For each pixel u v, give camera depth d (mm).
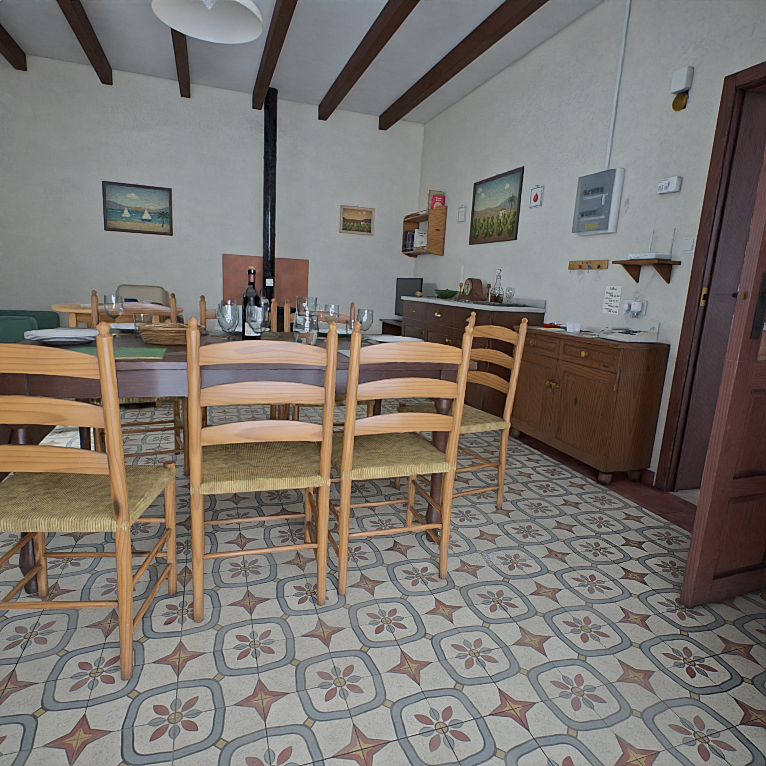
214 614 1549
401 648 1450
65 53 4378
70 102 4615
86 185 4784
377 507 2354
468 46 3647
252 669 1341
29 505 1251
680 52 2636
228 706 1223
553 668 1407
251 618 1543
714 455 1613
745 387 1577
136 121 4812
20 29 3977
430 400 4630
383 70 4350
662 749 1173
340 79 4438
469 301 4538
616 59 3046
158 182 4975
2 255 4679
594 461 2792
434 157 5483
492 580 1817
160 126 4884
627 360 2632
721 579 1738
